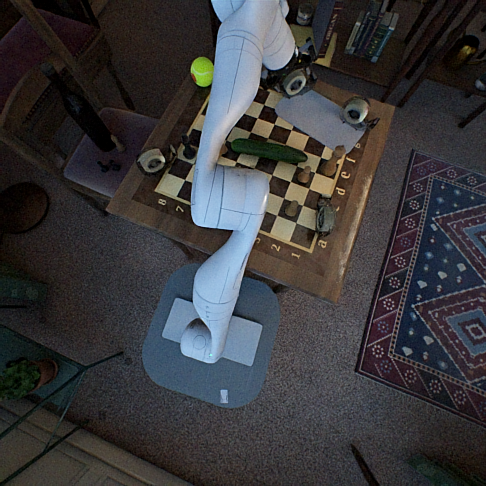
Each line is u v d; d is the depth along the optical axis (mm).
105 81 1588
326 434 1081
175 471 1035
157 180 613
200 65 632
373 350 1172
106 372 1133
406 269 1281
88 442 1004
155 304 1219
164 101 1552
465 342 1187
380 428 1090
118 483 891
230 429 1080
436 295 1247
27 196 1316
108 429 1071
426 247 1314
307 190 612
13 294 1022
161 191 605
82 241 1299
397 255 1300
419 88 1614
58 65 812
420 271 1279
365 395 1125
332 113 673
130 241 1303
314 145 648
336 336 1192
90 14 1616
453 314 1223
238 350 882
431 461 1058
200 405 1103
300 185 616
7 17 1369
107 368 1137
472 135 1521
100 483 853
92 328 1183
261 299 942
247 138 650
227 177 317
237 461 1048
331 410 1106
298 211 597
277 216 593
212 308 457
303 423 1091
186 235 576
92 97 957
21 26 1013
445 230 1342
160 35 1704
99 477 881
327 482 1033
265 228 584
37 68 763
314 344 1181
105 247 1292
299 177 612
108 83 1584
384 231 1341
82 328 1182
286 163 632
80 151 934
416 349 1176
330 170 609
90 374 1129
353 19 1777
